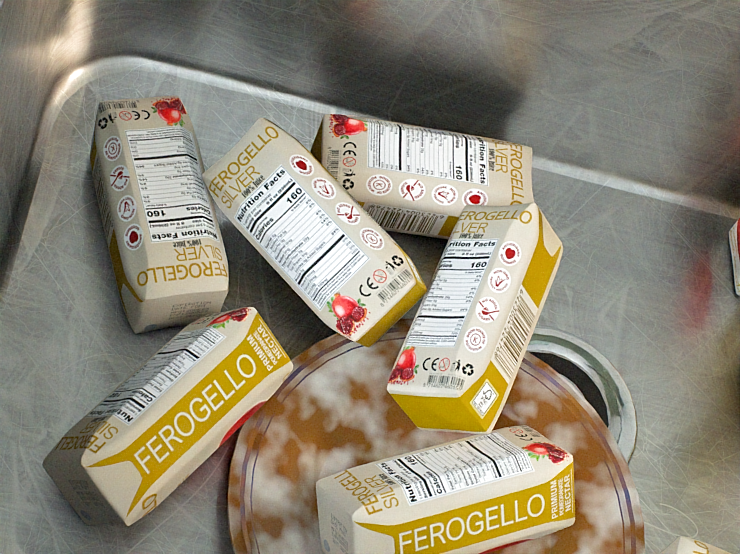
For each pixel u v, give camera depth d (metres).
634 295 0.820
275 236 0.724
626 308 0.815
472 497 0.680
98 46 0.800
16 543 0.679
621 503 0.741
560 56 0.786
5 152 0.688
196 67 0.817
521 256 0.731
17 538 0.680
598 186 0.849
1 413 0.705
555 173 0.846
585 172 0.849
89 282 0.747
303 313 0.767
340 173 0.763
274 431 0.716
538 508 0.696
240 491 0.694
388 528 0.667
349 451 0.732
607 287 0.819
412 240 0.803
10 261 0.741
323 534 0.698
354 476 0.688
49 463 0.674
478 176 0.780
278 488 0.704
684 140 0.825
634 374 0.797
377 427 0.742
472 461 0.692
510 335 0.720
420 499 0.674
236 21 0.790
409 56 0.797
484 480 0.685
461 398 0.697
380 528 0.666
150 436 0.663
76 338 0.732
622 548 0.730
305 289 0.723
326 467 0.725
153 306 0.715
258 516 0.695
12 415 0.706
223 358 0.687
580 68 0.791
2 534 0.679
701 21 0.758
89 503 0.670
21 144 0.733
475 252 0.737
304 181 0.725
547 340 0.793
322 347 0.742
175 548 0.695
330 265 0.717
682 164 0.840
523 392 0.758
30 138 0.760
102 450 0.653
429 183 0.772
